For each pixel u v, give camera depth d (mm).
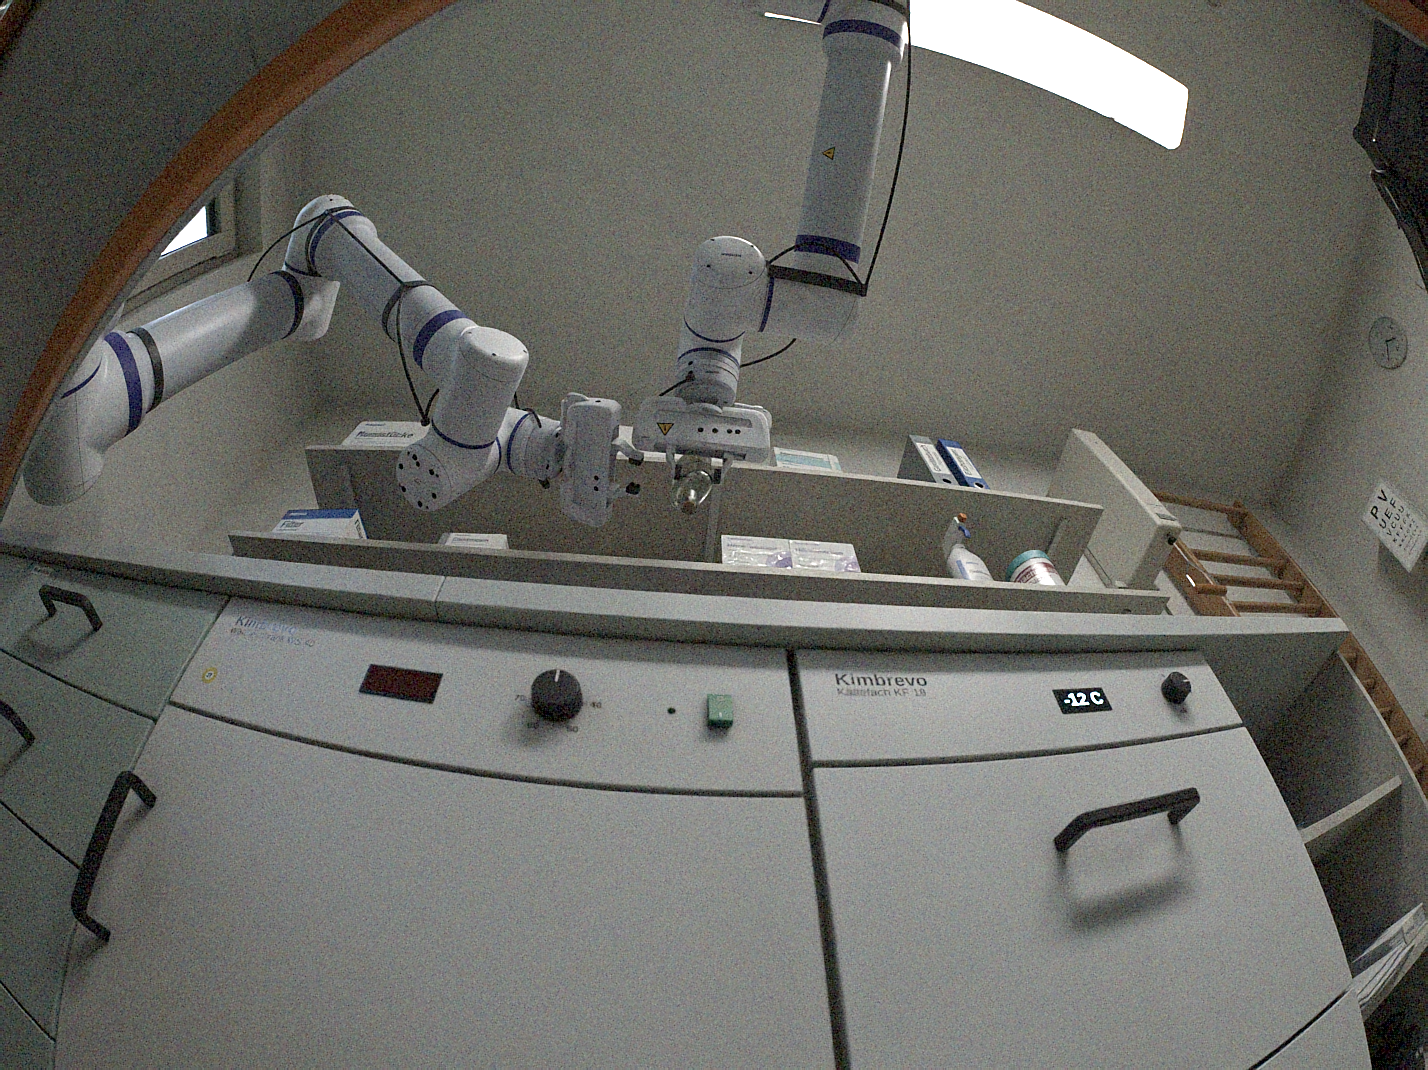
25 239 121
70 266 152
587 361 2046
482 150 1540
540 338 1978
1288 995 229
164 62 105
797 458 1475
